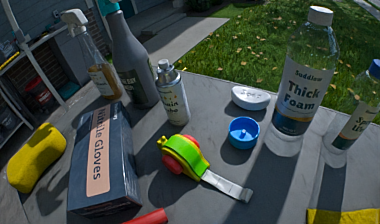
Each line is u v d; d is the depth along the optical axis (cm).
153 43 271.7
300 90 21.6
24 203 24.4
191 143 26.5
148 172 29.8
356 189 20.4
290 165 26.9
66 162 32.9
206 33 271.0
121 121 32.2
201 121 37.3
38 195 26.4
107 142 28.4
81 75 199.3
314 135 30.1
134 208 25.0
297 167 26.3
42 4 151.4
